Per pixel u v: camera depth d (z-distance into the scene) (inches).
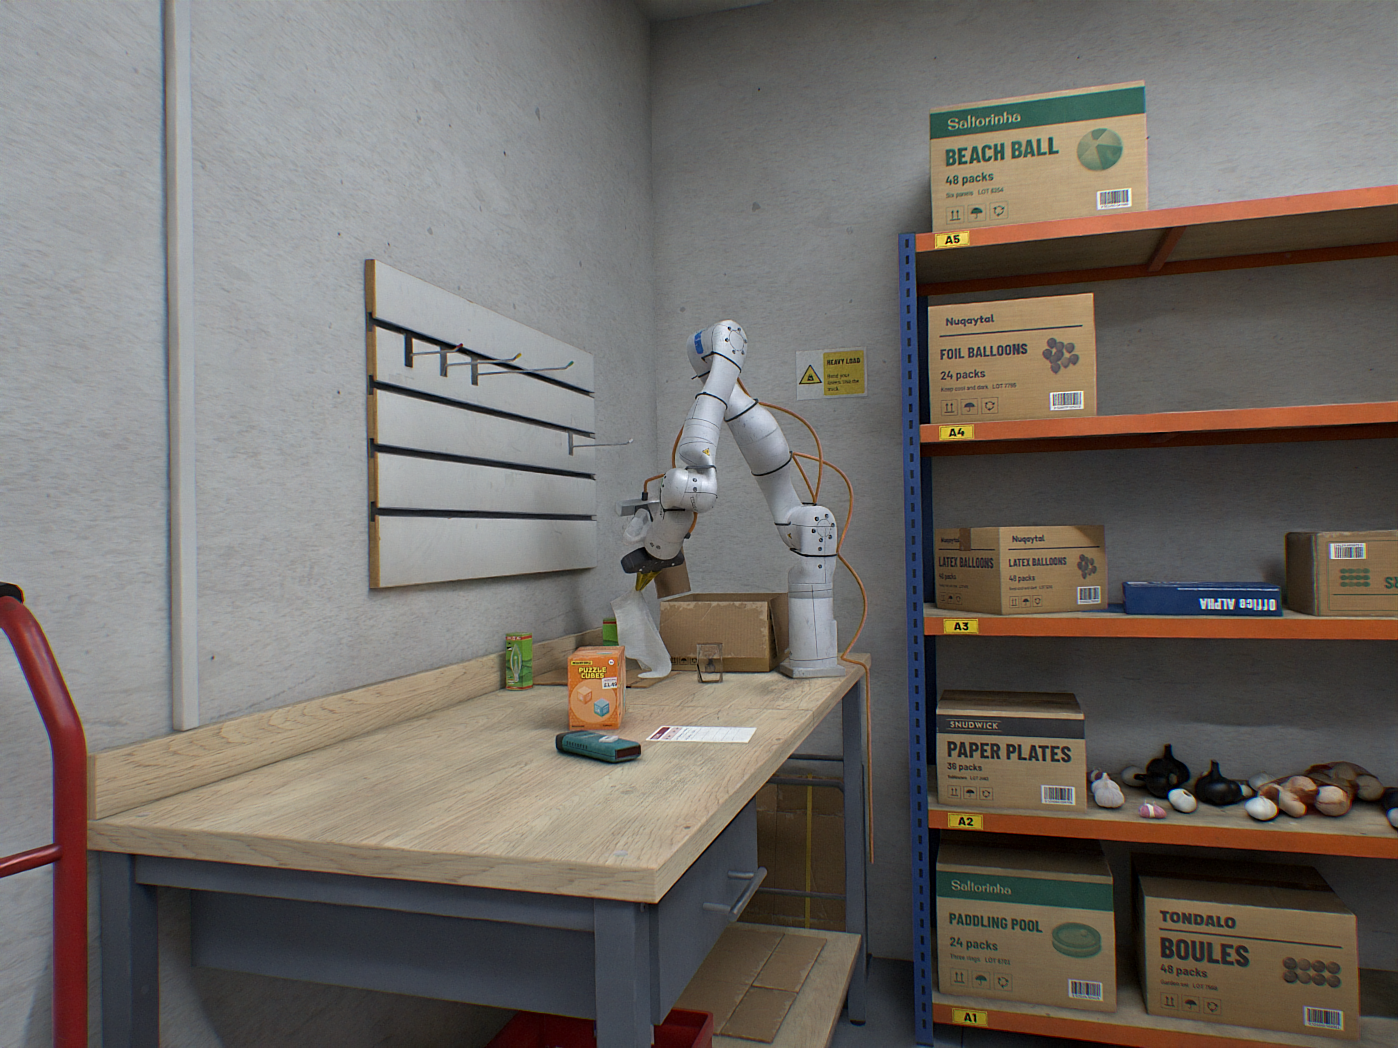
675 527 73.59
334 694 57.17
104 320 43.68
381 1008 61.99
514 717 64.03
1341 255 95.15
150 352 46.04
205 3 49.79
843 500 109.29
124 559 44.41
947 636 105.92
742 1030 74.50
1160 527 99.92
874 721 108.11
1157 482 100.03
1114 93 86.56
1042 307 88.44
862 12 109.11
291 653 54.80
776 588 111.42
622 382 105.13
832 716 109.46
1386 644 94.10
